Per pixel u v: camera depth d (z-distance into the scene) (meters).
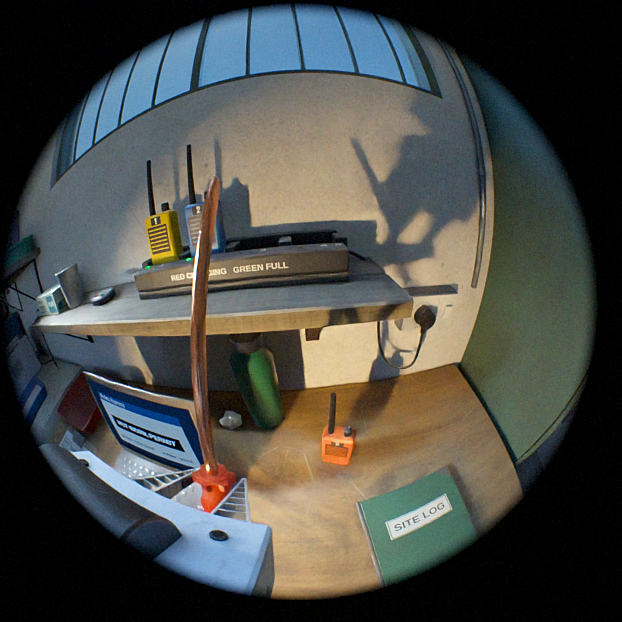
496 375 0.388
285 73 0.262
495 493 0.153
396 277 0.445
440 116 0.270
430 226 0.394
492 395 0.389
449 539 0.108
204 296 0.120
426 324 0.407
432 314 0.398
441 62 0.167
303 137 0.318
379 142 0.319
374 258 0.426
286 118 0.298
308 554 0.172
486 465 0.238
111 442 0.340
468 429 0.352
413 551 0.120
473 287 0.439
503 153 0.240
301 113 0.294
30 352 0.391
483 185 0.320
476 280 0.428
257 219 0.387
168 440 0.282
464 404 0.424
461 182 0.342
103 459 0.277
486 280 0.443
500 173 0.284
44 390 0.331
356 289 0.284
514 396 0.298
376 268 0.352
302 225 0.395
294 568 0.139
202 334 0.117
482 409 0.385
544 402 0.182
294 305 0.256
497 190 0.320
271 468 0.364
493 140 0.250
